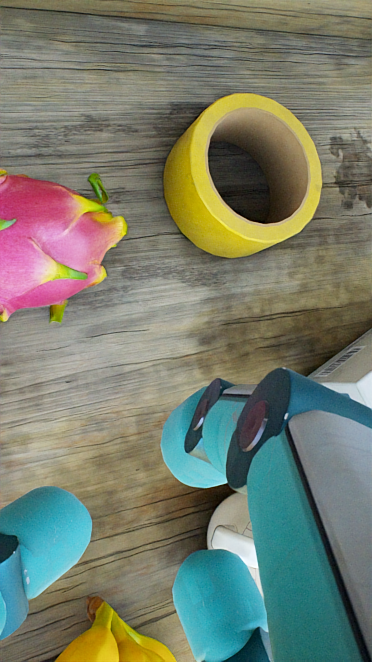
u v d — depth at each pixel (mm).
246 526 308
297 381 69
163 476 354
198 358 370
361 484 50
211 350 375
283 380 71
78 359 338
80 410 336
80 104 351
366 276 434
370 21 425
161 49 377
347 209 432
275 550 51
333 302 419
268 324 394
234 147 395
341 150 434
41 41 344
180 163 340
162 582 348
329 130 431
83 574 329
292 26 413
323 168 425
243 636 122
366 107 448
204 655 124
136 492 346
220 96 393
